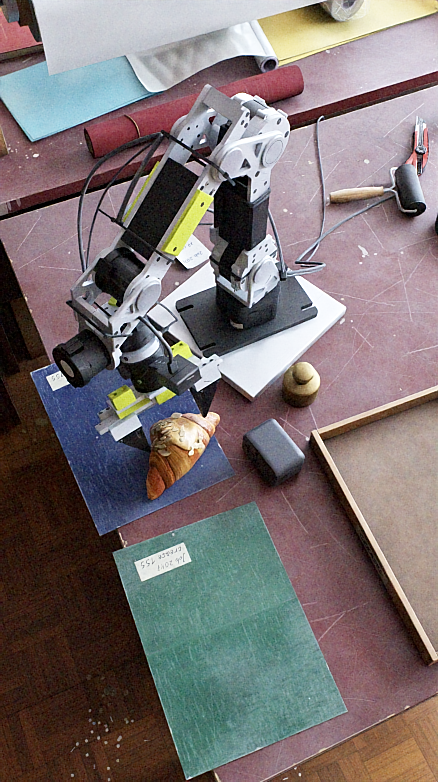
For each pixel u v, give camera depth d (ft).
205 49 5.124
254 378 3.953
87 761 5.327
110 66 5.250
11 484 6.422
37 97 5.081
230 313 3.990
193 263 4.434
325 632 3.342
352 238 4.537
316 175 4.813
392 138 4.990
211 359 3.523
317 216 4.630
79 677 5.617
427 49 5.372
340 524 3.602
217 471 3.741
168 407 3.929
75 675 5.625
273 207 4.669
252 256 3.528
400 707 3.182
